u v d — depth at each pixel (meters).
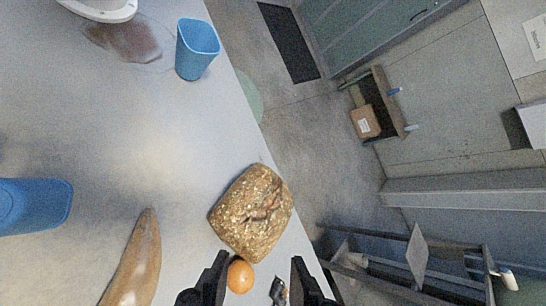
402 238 0.988
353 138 2.194
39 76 0.243
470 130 1.745
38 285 0.203
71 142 0.246
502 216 1.784
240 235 0.284
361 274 0.878
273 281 0.368
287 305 0.374
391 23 1.572
